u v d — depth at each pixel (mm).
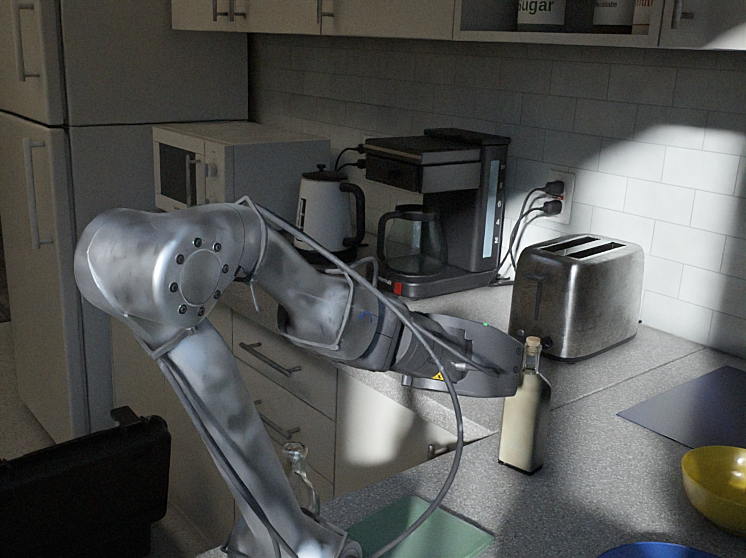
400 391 1322
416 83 2071
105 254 460
